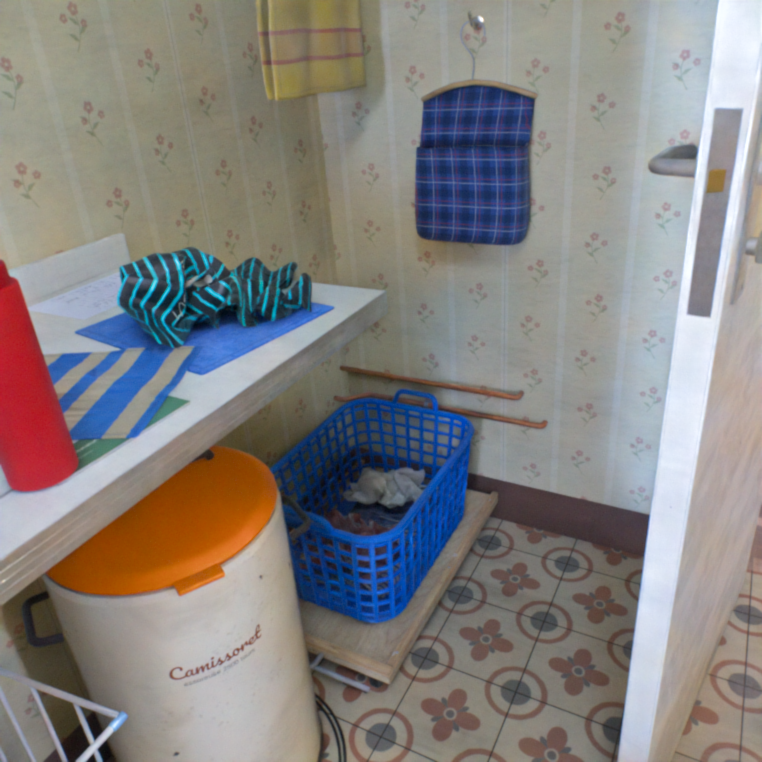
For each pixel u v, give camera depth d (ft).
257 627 3.058
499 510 5.941
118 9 3.429
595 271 4.627
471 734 4.162
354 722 4.292
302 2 3.683
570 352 4.974
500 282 4.997
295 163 4.929
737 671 4.427
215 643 2.908
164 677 2.889
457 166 4.483
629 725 3.071
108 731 2.562
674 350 2.244
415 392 5.590
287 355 2.424
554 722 4.195
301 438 5.575
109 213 3.571
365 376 6.004
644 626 2.788
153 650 2.813
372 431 5.886
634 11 3.874
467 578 5.358
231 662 3.000
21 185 3.120
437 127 4.688
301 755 3.613
